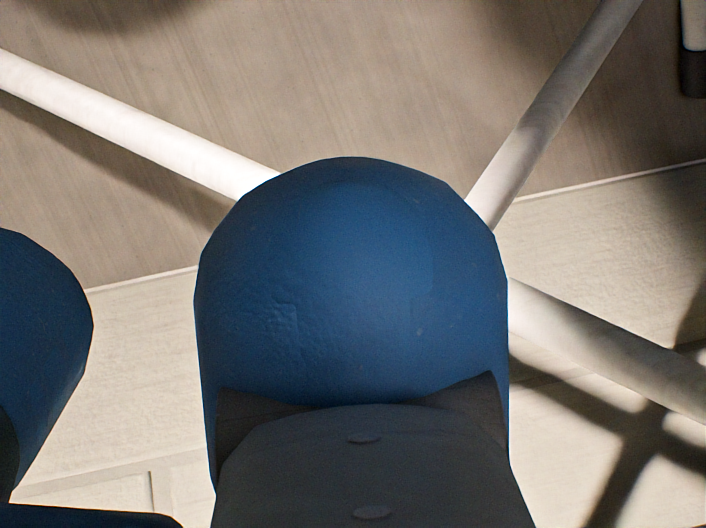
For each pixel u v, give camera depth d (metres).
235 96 1.266
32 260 0.185
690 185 1.331
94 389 1.228
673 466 1.070
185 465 1.145
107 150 1.273
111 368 1.246
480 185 0.917
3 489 0.171
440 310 0.123
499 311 0.128
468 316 0.124
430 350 0.122
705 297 1.210
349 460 0.103
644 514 1.039
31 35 1.213
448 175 1.331
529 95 1.304
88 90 0.943
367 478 0.099
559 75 1.003
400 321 0.121
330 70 1.266
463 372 0.125
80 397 1.223
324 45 1.255
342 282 0.120
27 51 1.219
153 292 1.319
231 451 0.120
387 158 1.314
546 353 1.185
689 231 1.280
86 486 1.139
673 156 1.353
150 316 1.293
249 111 1.274
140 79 1.246
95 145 1.269
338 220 0.122
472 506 0.095
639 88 1.315
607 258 1.267
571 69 1.008
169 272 1.338
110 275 1.331
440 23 1.260
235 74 1.256
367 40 1.258
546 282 1.254
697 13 1.260
